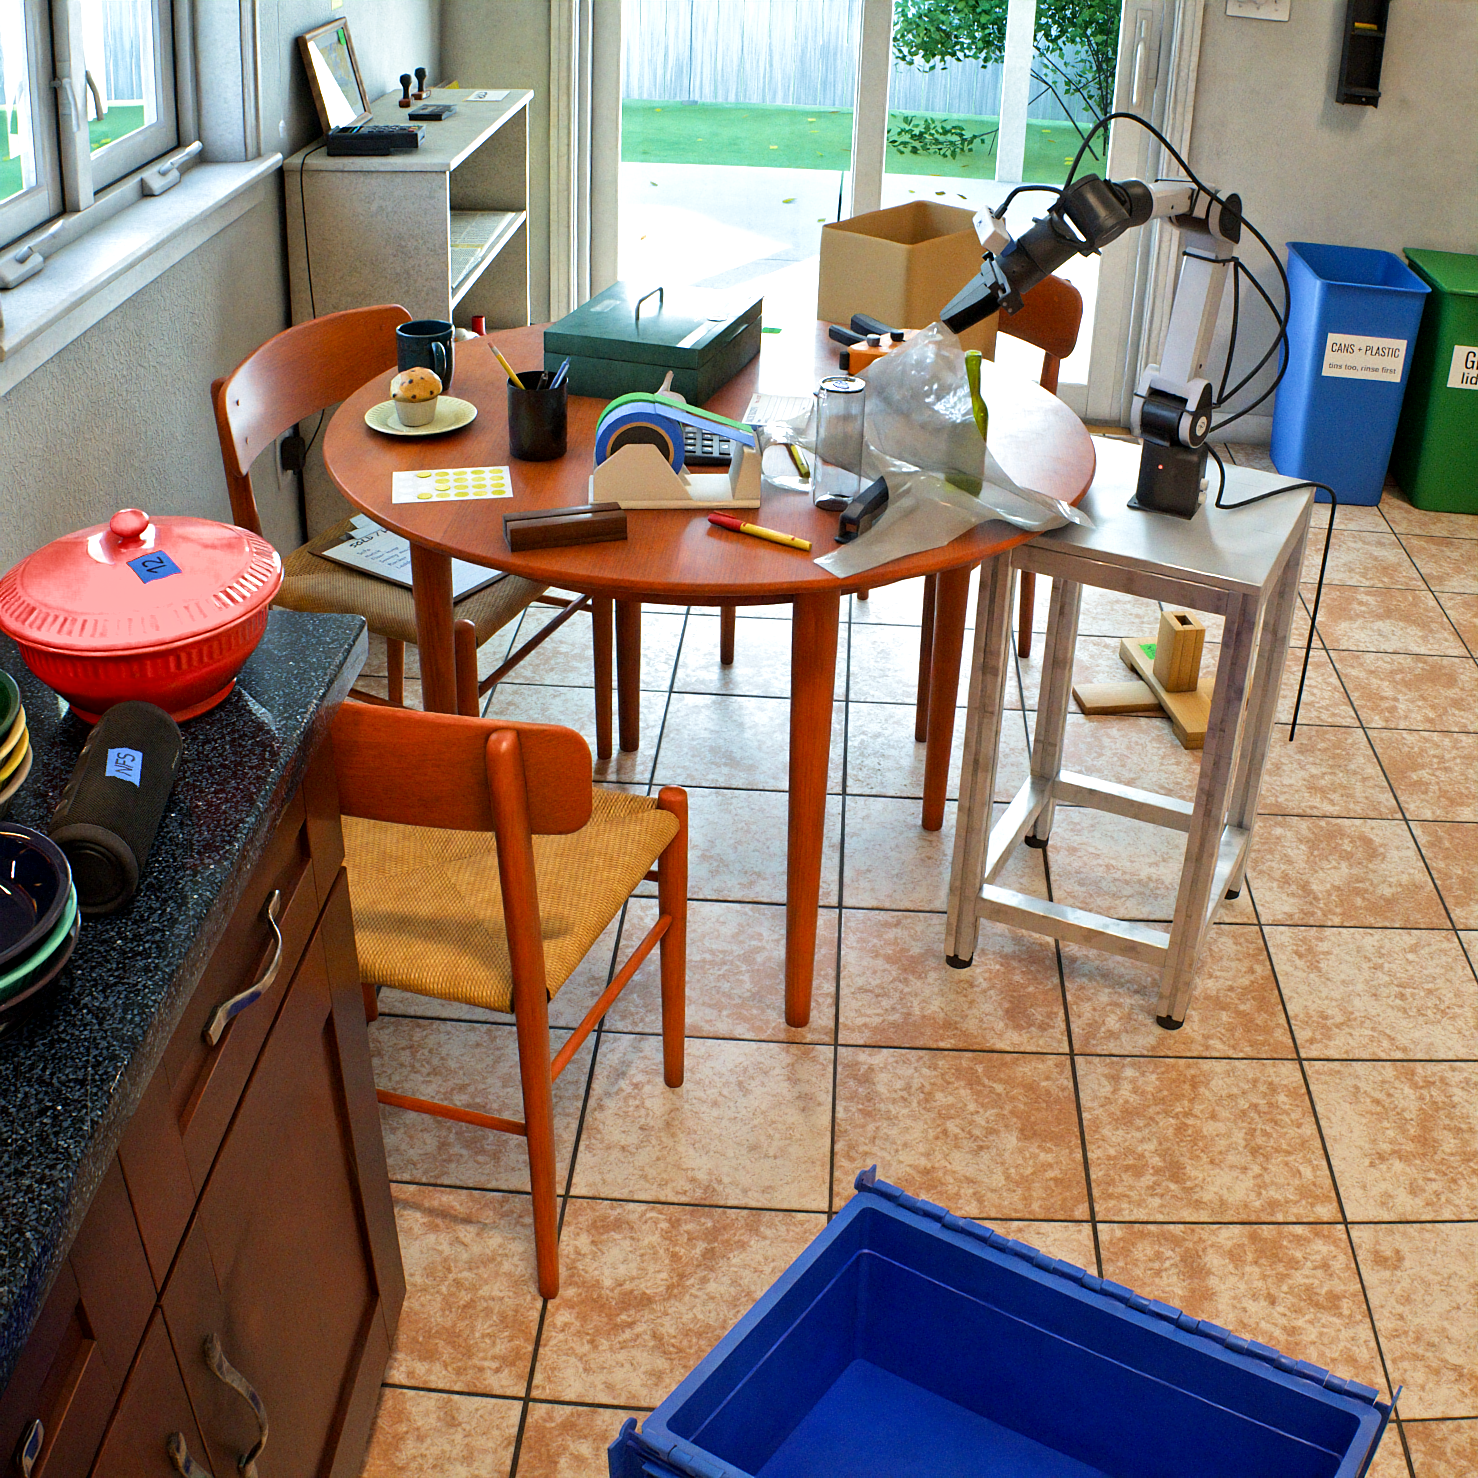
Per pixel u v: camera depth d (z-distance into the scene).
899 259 2.895
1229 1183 2.210
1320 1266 2.078
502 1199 2.121
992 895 2.529
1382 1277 2.061
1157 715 3.317
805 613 2.143
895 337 2.658
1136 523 2.301
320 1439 1.509
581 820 1.708
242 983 1.301
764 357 2.701
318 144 3.180
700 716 3.224
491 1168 2.168
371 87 3.625
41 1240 0.845
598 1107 2.286
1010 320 3.236
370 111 3.394
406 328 2.495
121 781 1.118
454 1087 2.299
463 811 1.686
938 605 2.734
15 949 0.931
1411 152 4.295
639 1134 2.245
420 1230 2.061
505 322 3.994
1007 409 2.544
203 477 2.826
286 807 1.286
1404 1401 1.883
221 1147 1.236
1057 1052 2.438
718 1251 2.069
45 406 2.187
